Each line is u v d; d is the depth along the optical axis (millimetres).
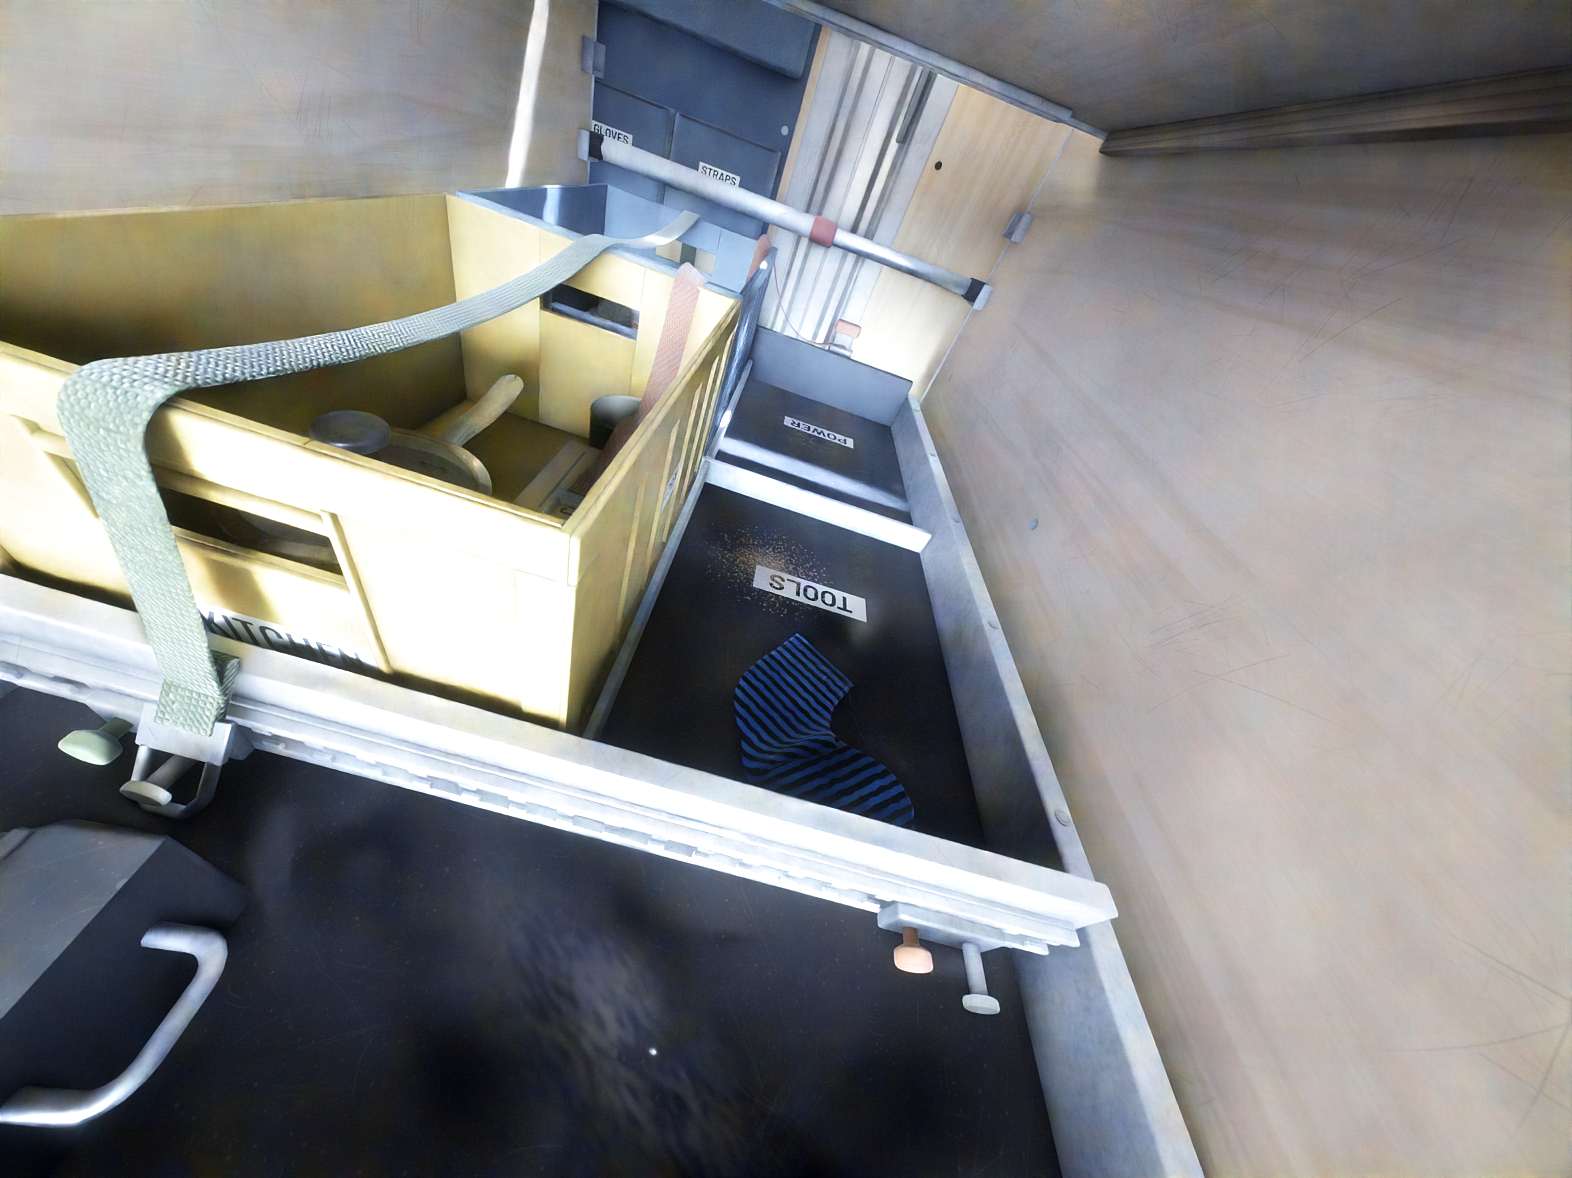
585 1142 209
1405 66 252
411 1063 211
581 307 811
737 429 756
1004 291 738
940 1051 267
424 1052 214
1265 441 299
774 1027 254
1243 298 344
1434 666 204
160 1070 192
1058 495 471
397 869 257
